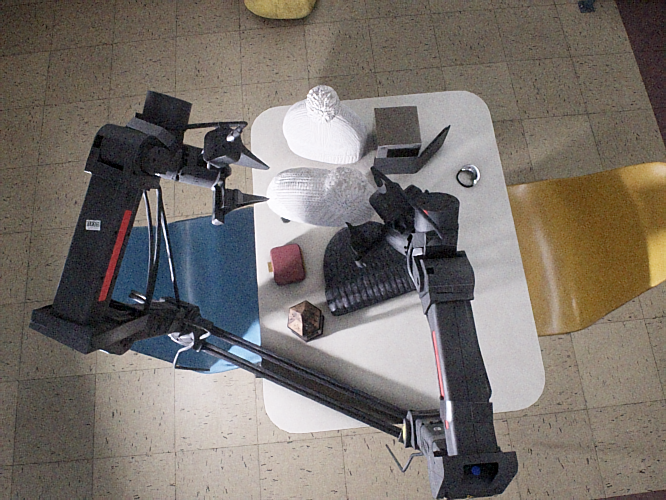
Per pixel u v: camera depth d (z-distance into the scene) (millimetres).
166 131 608
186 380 1714
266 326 1029
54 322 557
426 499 1592
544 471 1611
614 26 2129
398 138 1041
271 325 1029
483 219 1091
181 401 1694
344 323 1029
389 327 1025
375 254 764
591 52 2090
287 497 1600
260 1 1975
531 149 1957
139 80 2079
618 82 2044
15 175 1957
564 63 2074
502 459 509
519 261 1062
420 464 1624
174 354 1192
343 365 1004
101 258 560
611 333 1740
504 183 1116
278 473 1622
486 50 2098
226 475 1622
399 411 960
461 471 507
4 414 1687
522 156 1948
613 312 1762
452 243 638
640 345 1726
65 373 1726
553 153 1950
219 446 1649
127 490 1612
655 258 1096
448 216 626
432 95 1186
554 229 1387
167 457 1641
